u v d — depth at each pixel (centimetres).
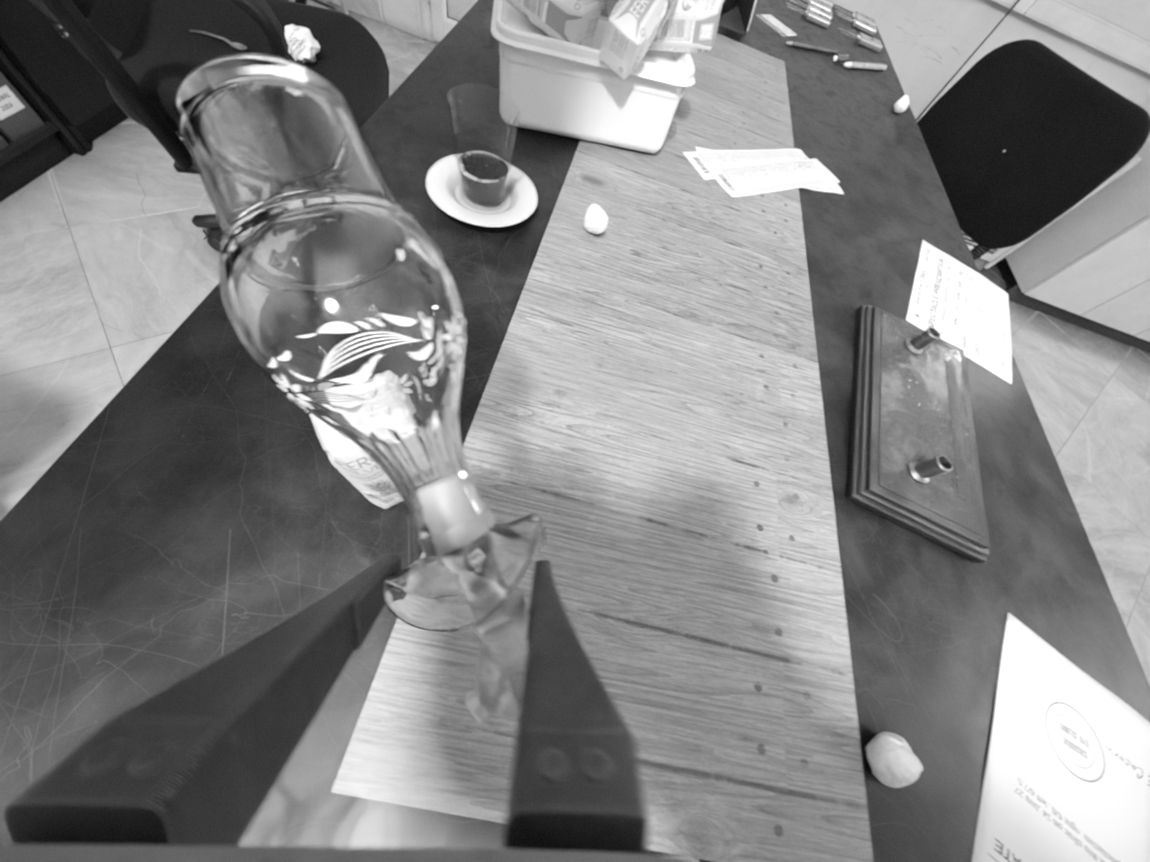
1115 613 36.5
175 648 21.1
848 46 91.6
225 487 24.9
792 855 23.0
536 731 6.6
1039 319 209.2
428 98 47.1
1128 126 96.9
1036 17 148.7
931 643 31.1
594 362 35.3
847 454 37.6
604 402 33.7
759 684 26.7
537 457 30.2
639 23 37.3
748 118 63.3
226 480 25.1
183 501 24.1
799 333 43.3
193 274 112.6
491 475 28.7
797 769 25.0
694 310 41.1
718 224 48.7
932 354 44.4
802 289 46.8
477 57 53.5
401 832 20.0
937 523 34.4
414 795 20.5
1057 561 37.7
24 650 19.8
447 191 39.2
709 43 43.8
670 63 46.8
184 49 78.2
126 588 21.7
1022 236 114.6
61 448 87.7
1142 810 28.9
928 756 27.3
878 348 42.8
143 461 24.5
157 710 6.6
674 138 55.4
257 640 8.4
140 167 124.3
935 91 173.9
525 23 43.8
